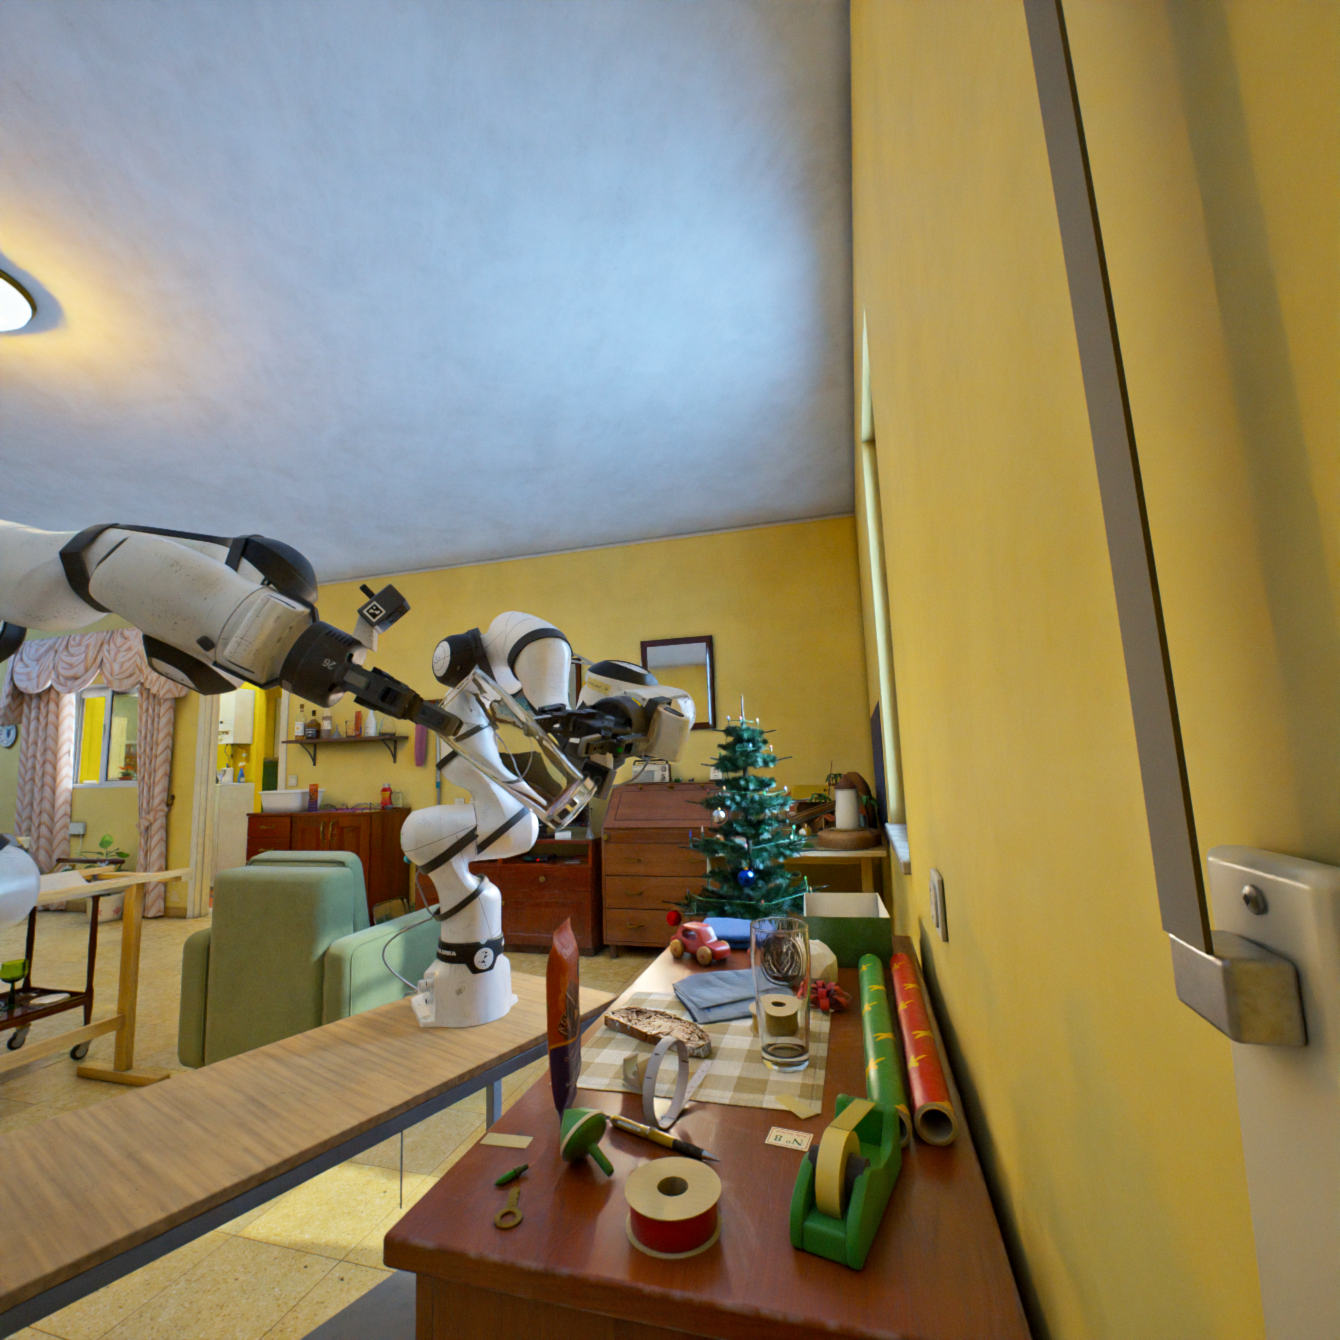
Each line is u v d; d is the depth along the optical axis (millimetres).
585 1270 479
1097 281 168
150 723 5491
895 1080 675
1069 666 304
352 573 5102
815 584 4178
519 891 4031
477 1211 548
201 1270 1498
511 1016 1188
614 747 759
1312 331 135
